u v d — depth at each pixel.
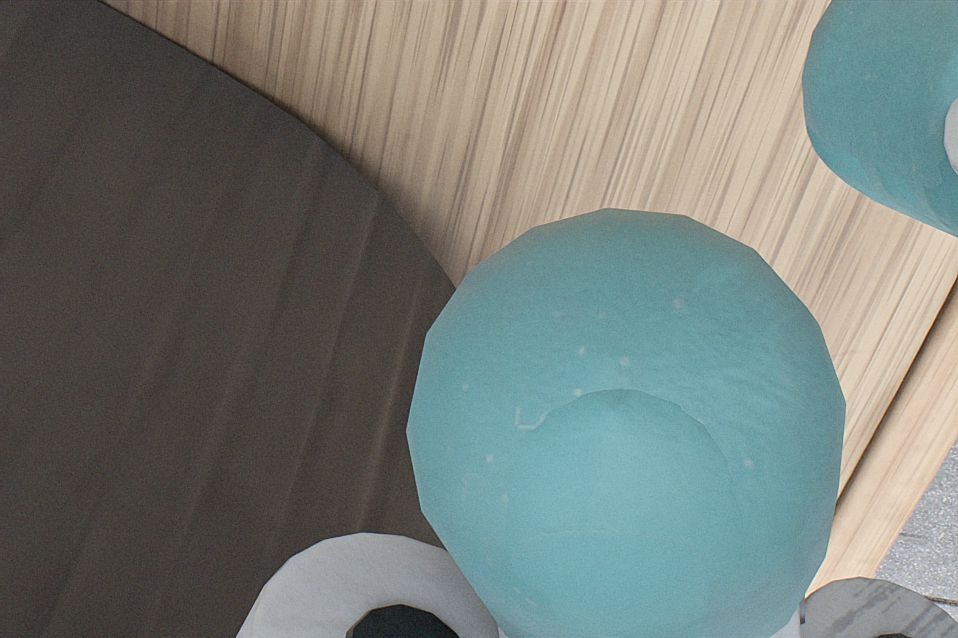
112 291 0.156
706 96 0.179
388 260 0.183
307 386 0.162
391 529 0.159
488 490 0.056
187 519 0.142
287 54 0.186
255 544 0.145
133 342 0.153
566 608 0.056
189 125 0.179
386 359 0.173
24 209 0.158
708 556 0.054
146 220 0.165
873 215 0.185
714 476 0.054
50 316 0.150
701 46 0.175
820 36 0.101
